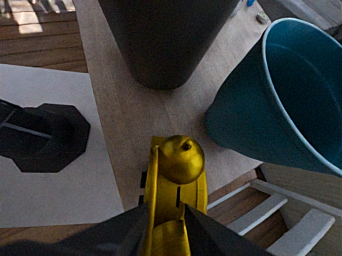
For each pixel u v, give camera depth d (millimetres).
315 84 164
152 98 241
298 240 279
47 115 258
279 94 208
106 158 333
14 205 262
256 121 104
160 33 107
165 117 236
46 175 291
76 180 303
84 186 303
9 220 253
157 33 108
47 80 354
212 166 229
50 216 271
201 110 258
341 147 128
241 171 239
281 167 816
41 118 252
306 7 462
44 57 943
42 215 268
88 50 240
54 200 281
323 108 160
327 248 674
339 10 435
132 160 202
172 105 246
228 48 334
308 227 299
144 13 90
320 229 285
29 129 218
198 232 53
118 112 219
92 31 254
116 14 102
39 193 278
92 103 365
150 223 50
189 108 253
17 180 275
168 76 192
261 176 1072
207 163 229
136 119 223
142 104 233
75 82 371
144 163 205
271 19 570
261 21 410
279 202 405
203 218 58
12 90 325
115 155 198
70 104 350
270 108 88
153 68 168
